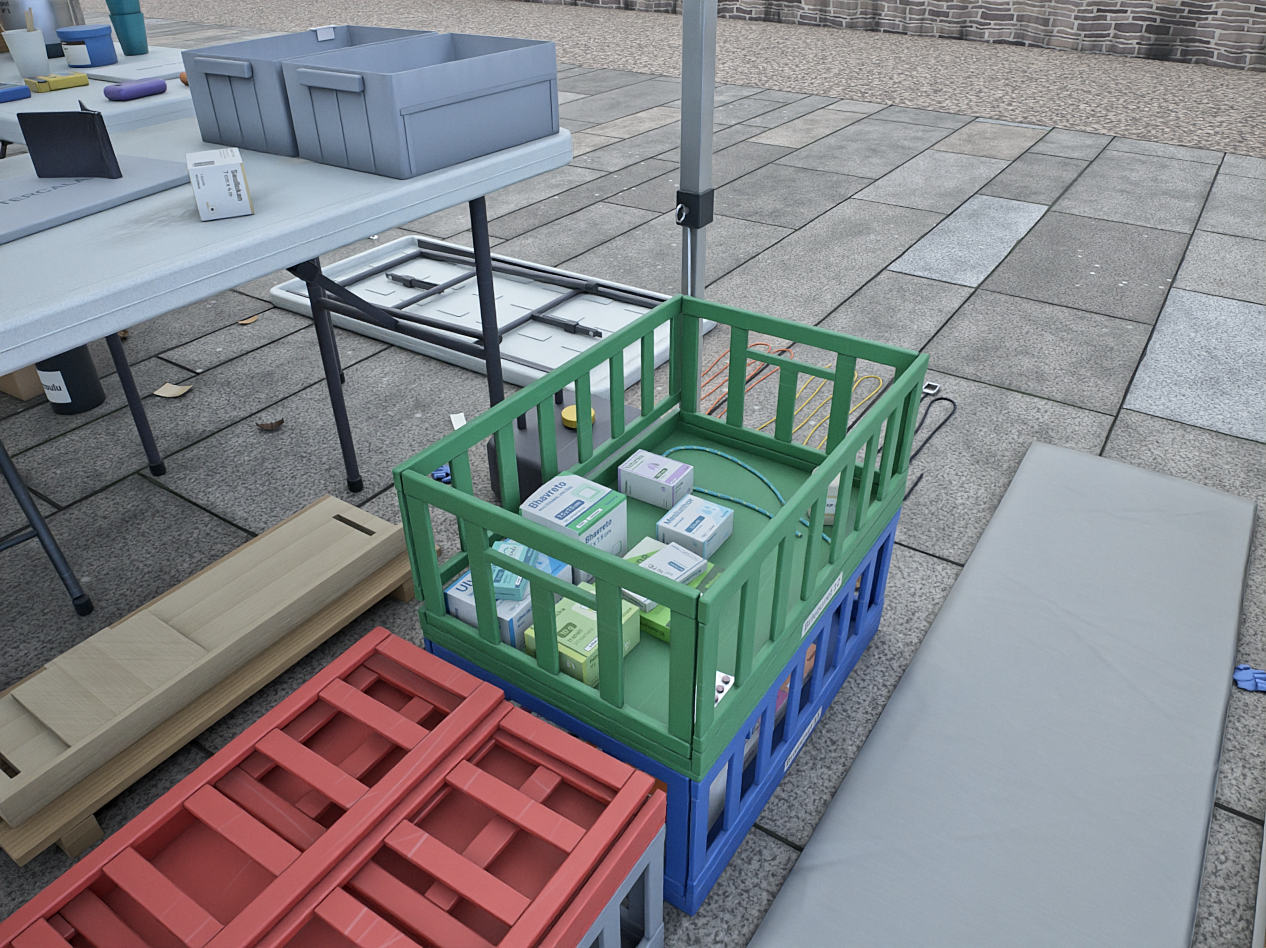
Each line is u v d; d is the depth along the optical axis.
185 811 0.865
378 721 0.910
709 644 0.832
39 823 1.104
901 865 1.098
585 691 0.971
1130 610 1.476
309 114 1.113
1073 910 1.043
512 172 1.192
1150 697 1.321
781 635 1.016
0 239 0.894
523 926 0.740
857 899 1.063
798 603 1.060
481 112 1.137
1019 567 1.582
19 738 1.188
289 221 0.944
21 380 2.152
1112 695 1.327
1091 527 1.679
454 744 0.890
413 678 1.001
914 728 1.284
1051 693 1.334
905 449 1.268
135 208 0.995
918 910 1.049
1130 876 1.080
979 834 1.134
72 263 0.847
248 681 1.308
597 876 0.793
